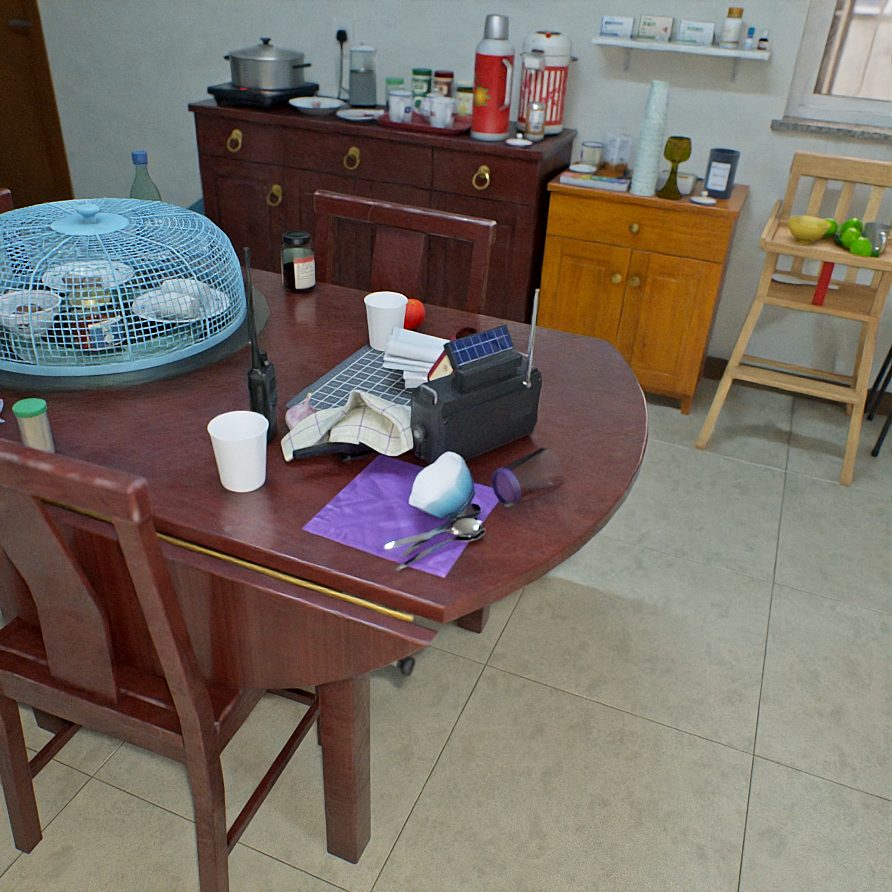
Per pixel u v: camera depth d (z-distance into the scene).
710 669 1.945
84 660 1.200
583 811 1.611
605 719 1.805
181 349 1.410
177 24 3.409
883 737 1.799
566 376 1.512
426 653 1.945
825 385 2.603
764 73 2.699
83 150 3.901
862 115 2.736
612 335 2.933
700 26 2.636
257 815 1.571
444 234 1.810
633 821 1.598
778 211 2.682
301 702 1.675
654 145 2.587
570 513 1.151
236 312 1.524
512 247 2.862
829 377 2.962
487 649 1.965
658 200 2.642
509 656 1.949
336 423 1.221
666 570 2.245
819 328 3.015
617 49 2.830
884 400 3.037
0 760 1.394
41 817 1.547
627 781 1.674
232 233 3.277
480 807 1.608
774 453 2.797
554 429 1.347
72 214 1.507
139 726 1.203
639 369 2.956
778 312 3.043
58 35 3.652
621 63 2.846
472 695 1.844
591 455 1.284
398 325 1.535
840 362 3.044
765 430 2.928
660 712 1.828
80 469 0.904
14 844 1.499
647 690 1.881
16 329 1.424
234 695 1.244
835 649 2.020
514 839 1.554
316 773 1.655
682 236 2.679
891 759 1.751
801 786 1.683
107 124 3.779
